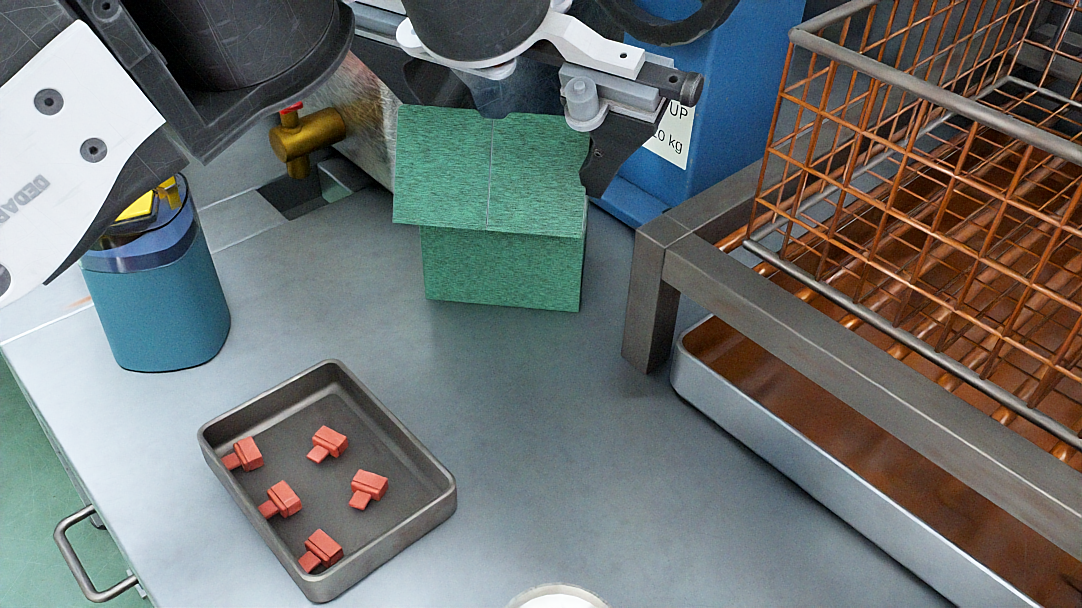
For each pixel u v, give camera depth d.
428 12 0.312
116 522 0.409
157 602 0.380
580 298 0.532
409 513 0.413
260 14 0.233
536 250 0.494
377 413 0.443
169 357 0.473
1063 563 0.399
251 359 0.489
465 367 0.487
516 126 0.413
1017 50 0.542
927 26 0.434
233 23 0.230
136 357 0.471
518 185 0.419
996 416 0.351
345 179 0.620
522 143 0.415
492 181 0.420
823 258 0.392
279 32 0.240
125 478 0.428
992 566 0.397
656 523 0.415
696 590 0.390
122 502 0.417
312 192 0.647
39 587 1.252
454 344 0.501
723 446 0.450
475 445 0.447
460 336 0.506
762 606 0.385
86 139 0.202
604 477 0.434
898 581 0.395
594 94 0.332
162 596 0.382
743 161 0.592
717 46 0.500
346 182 0.618
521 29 0.326
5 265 0.201
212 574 0.390
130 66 0.212
